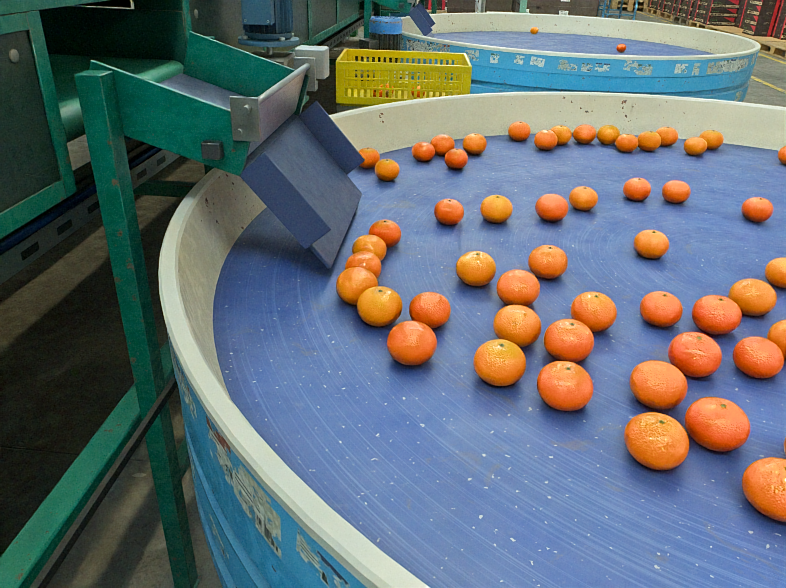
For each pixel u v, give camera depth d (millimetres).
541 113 2043
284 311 1003
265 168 999
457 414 794
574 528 642
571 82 2931
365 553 464
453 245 1249
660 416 716
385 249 1146
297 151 1234
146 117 980
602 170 1719
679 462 696
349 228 1308
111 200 1006
